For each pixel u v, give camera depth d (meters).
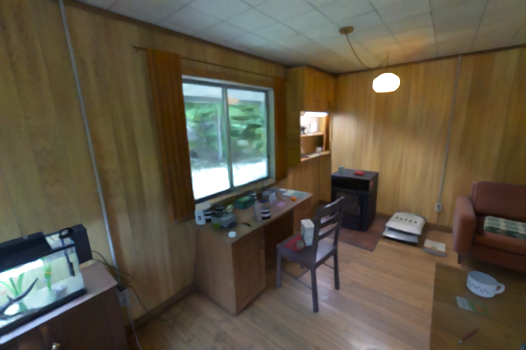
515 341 0.887
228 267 1.784
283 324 1.817
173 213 1.857
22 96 1.199
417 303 1.979
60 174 1.355
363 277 2.323
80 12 1.345
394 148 3.400
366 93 3.497
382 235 3.133
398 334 1.703
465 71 2.754
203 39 1.992
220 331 1.774
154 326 1.837
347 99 3.694
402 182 3.420
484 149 2.781
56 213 1.360
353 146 3.779
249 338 1.709
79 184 1.432
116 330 1.345
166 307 2.008
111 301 1.306
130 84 1.597
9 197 1.203
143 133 1.702
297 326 1.796
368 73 3.426
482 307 1.045
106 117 1.506
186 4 1.395
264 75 2.586
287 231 2.530
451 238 3.001
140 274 1.804
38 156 1.272
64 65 1.315
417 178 3.287
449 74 2.851
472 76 2.724
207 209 2.121
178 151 1.839
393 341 1.651
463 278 1.237
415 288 2.152
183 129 1.872
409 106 3.180
